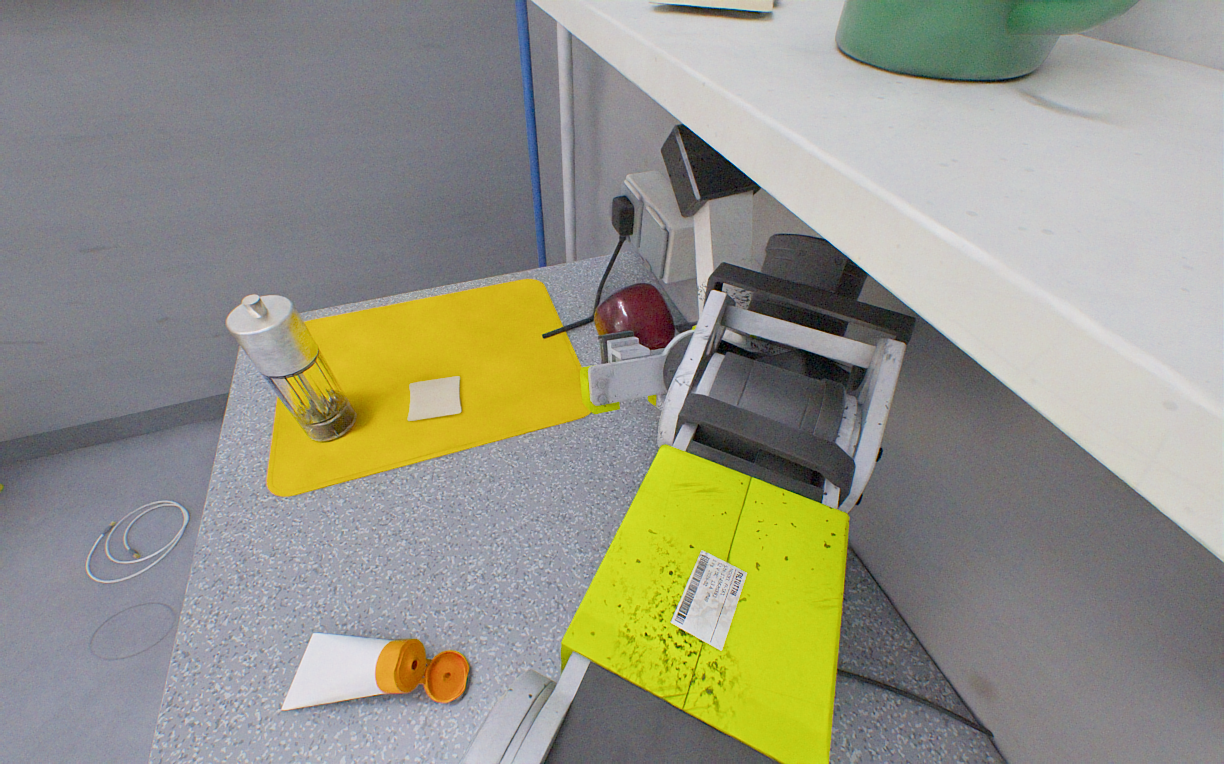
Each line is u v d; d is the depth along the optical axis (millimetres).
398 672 347
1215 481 73
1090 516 270
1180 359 77
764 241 488
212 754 356
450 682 383
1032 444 290
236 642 407
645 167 713
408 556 459
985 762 359
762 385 191
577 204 1108
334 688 360
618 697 117
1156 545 245
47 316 1302
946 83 172
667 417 200
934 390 345
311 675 382
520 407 581
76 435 1571
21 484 1516
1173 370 76
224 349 1537
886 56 176
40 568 1340
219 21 1020
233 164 1204
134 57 1015
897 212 113
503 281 756
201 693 382
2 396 1409
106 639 1222
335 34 1097
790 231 448
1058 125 145
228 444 542
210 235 1297
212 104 1110
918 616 412
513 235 1596
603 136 846
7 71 969
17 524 1426
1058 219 107
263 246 1361
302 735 365
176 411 1632
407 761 355
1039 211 109
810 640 127
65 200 1143
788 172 144
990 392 307
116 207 1185
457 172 1396
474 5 1143
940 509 364
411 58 1174
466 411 576
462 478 516
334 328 673
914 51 169
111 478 1534
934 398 346
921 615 408
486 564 454
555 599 434
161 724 368
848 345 211
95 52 992
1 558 1358
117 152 1113
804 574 140
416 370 621
